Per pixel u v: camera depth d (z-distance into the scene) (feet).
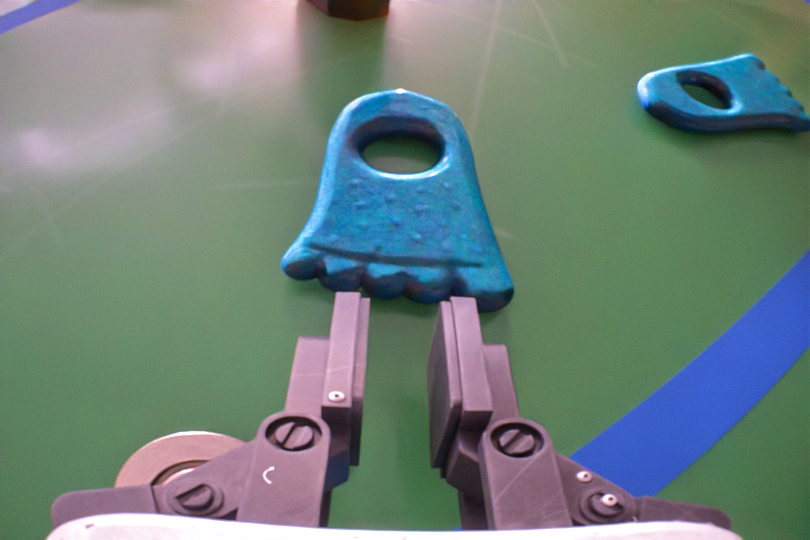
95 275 0.617
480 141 0.757
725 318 0.646
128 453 0.518
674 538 0.211
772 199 0.757
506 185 0.721
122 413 0.539
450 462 0.357
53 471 0.496
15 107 0.752
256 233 0.660
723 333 0.635
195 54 0.823
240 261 0.640
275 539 0.208
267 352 0.588
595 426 0.569
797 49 1.036
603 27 0.948
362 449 0.543
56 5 0.914
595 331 0.626
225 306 0.611
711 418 0.577
